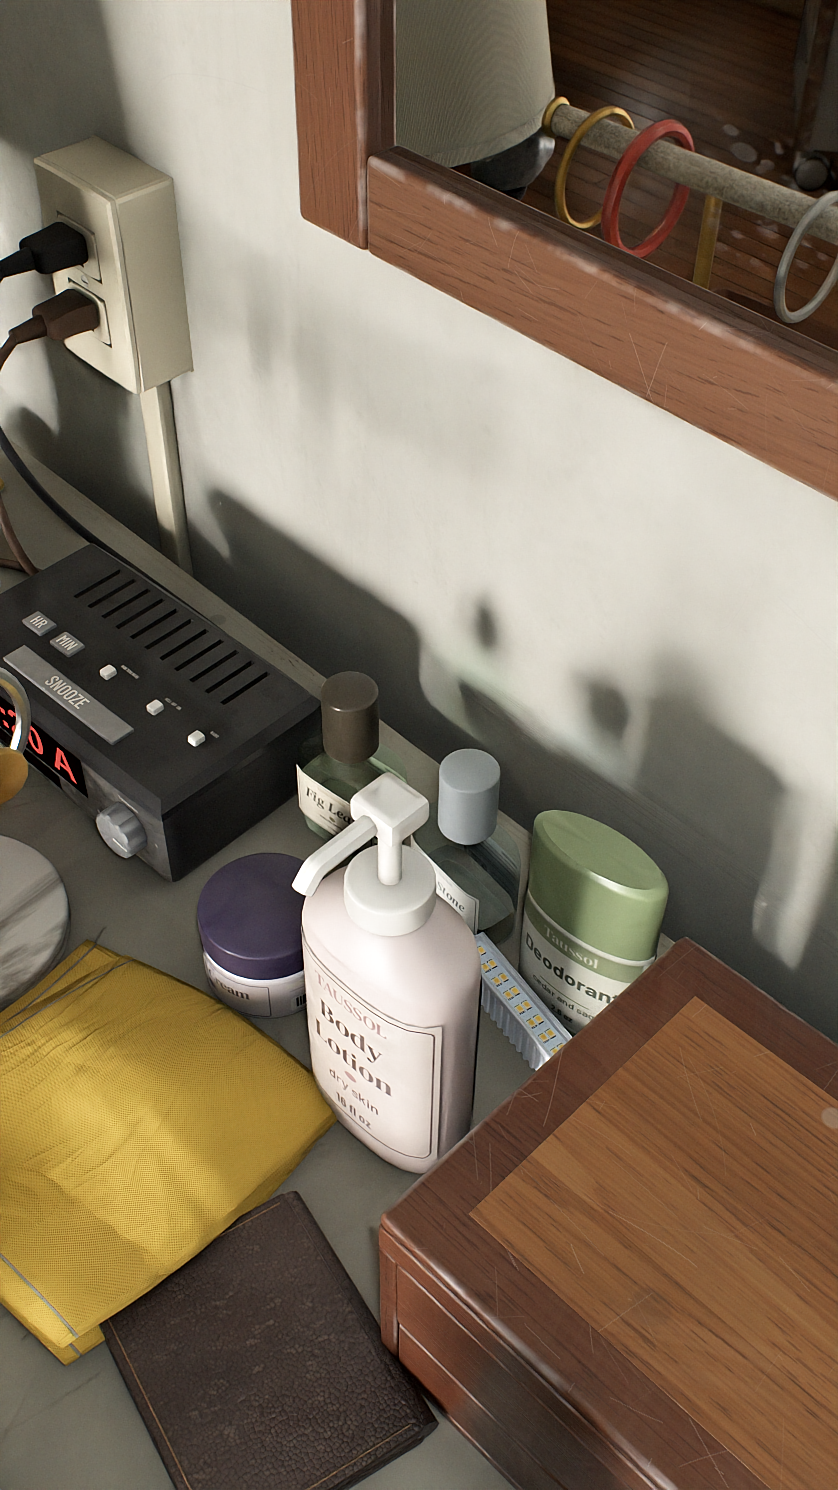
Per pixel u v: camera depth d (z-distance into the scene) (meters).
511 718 0.800
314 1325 0.585
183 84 0.734
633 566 0.667
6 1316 0.600
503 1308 0.486
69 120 0.827
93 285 0.815
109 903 0.747
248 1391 0.567
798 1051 0.556
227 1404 0.563
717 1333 0.481
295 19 0.615
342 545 0.839
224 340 0.823
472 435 0.705
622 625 0.693
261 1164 0.628
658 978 0.578
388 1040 0.576
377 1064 0.594
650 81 0.515
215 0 0.684
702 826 0.724
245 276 0.777
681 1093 0.542
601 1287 0.491
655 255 0.552
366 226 0.651
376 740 0.722
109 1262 0.600
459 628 0.794
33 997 0.702
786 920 0.713
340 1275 0.600
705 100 0.502
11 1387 0.581
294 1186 0.641
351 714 0.698
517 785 0.829
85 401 0.985
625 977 0.638
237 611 0.975
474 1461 0.564
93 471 1.030
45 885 0.737
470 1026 0.582
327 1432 0.557
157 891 0.753
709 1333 0.481
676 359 0.555
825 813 0.655
